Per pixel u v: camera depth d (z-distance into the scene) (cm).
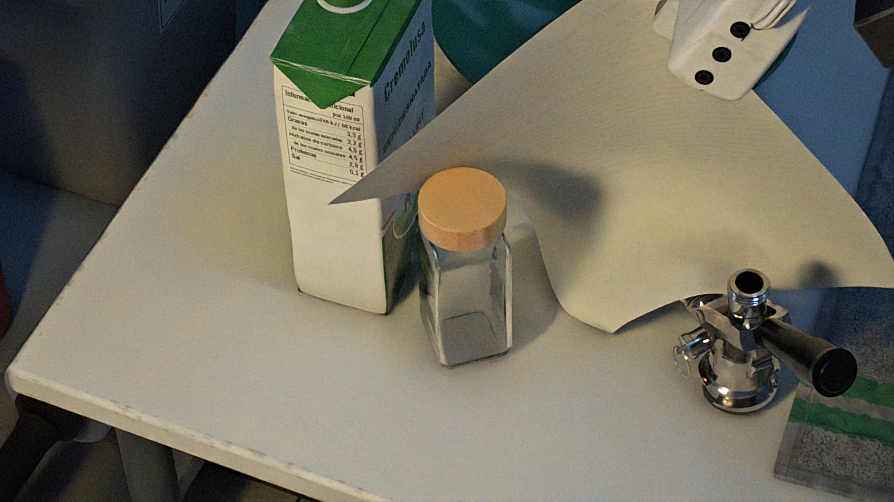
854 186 134.6
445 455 122.4
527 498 120.2
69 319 130.2
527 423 123.6
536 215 130.1
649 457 121.7
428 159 117.0
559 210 129.3
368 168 120.1
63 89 200.7
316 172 121.8
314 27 118.1
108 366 127.7
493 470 121.6
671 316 128.4
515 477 121.2
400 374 126.4
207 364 127.5
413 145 113.7
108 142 204.9
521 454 122.2
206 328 129.3
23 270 208.5
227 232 134.3
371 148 118.8
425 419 124.1
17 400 183.6
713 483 120.4
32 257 209.6
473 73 134.6
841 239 121.0
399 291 130.1
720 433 122.6
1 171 217.4
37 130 208.2
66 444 194.6
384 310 129.0
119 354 128.3
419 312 129.4
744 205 124.2
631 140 122.4
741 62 95.4
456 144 116.7
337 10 118.8
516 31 143.2
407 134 123.3
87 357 128.2
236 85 142.9
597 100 116.6
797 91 140.3
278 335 128.7
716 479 120.5
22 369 127.8
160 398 126.0
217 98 142.1
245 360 127.5
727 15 94.0
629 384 125.2
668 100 116.0
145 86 203.3
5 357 201.5
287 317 129.6
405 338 128.1
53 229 211.9
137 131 205.6
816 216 120.9
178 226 134.8
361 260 126.1
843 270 122.5
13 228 212.2
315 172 121.9
